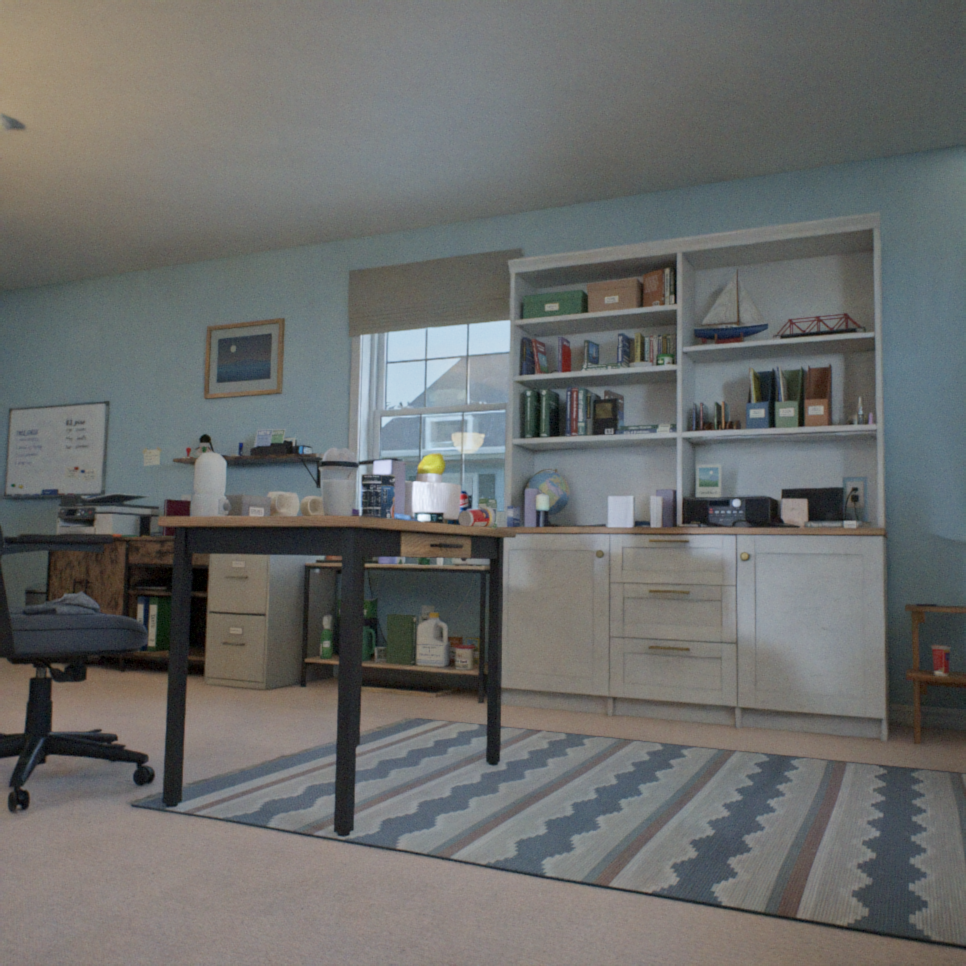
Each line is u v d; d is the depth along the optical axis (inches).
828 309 160.75
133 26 124.43
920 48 126.24
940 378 153.35
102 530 206.09
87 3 119.40
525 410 173.02
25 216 195.99
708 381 168.51
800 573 143.62
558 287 182.53
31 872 74.59
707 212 172.21
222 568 183.48
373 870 76.56
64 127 154.47
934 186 156.16
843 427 147.95
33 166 170.39
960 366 152.24
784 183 166.70
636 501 172.33
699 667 148.92
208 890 71.32
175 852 80.23
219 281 220.73
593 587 157.47
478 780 107.43
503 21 121.70
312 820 90.03
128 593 201.36
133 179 175.50
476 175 170.77
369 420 203.54
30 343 246.64
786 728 144.65
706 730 143.28
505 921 66.30
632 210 178.44
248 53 130.61
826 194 163.47
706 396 168.44
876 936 64.83
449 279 191.88
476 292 188.95
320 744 127.27
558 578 160.25
